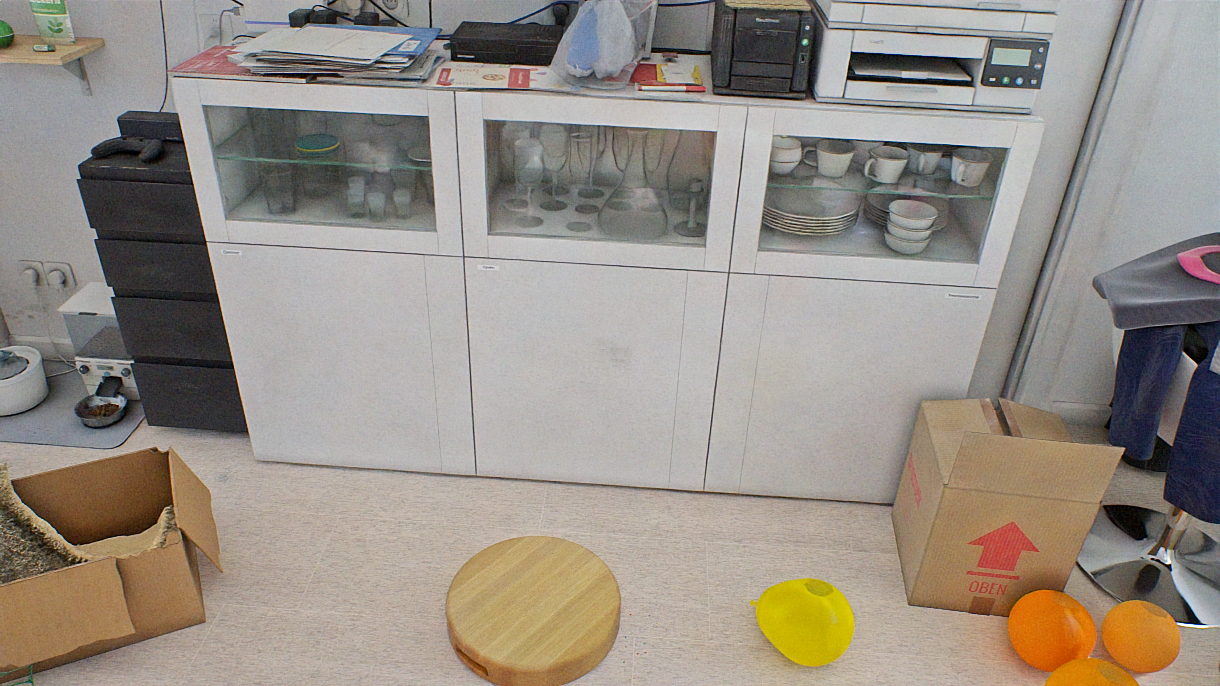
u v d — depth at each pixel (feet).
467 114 6.104
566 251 6.601
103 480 6.705
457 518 7.405
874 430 7.271
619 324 6.899
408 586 6.763
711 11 6.966
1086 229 7.733
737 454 7.487
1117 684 5.471
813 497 7.680
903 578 6.973
